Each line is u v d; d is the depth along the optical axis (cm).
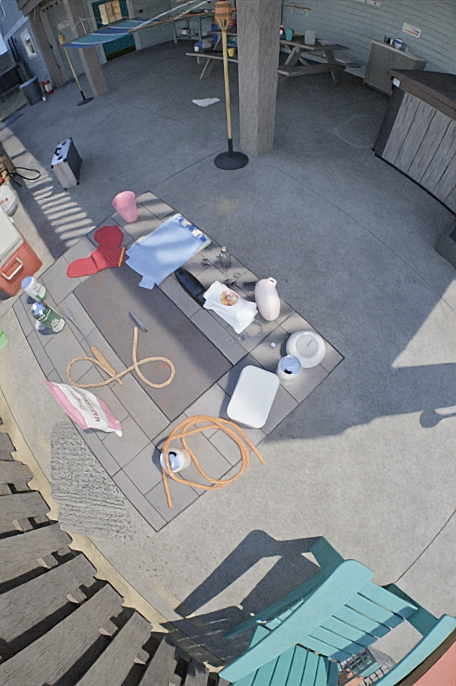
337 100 245.9
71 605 87.6
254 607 119.8
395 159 194.4
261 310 90.3
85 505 123.2
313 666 83.3
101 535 122.9
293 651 89.9
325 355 92.8
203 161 203.5
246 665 66.8
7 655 34.9
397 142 178.1
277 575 125.4
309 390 89.8
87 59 201.2
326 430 146.2
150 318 96.9
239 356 93.0
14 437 145.0
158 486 82.3
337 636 90.8
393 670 60.8
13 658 34.0
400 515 131.9
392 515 132.3
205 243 103.4
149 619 116.3
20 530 98.7
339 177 197.3
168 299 98.7
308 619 73.0
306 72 222.8
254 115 165.1
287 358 80.3
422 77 119.8
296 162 202.1
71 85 320.8
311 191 191.6
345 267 172.4
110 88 282.1
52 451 130.8
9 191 179.1
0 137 278.9
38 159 227.7
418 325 161.6
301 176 196.7
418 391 150.6
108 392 90.3
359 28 194.0
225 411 88.5
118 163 208.8
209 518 134.8
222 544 130.8
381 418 147.1
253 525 133.6
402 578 120.5
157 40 374.6
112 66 336.5
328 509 135.0
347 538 130.0
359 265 172.9
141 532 132.1
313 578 105.9
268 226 181.4
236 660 68.1
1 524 91.4
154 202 112.6
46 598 75.0
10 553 78.5
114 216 111.3
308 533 131.7
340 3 160.3
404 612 86.7
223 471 83.6
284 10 220.8
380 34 185.1
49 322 87.9
